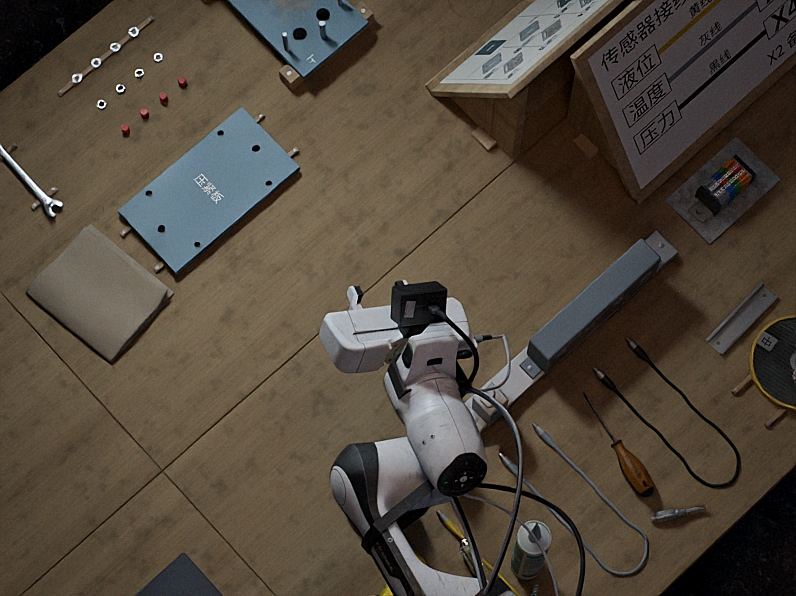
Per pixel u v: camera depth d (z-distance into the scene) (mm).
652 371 3297
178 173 3376
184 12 3479
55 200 3372
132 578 3205
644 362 3302
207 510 3235
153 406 3283
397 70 3447
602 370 3298
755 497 3238
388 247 3358
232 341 3314
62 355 3308
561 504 3236
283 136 3414
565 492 3242
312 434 3270
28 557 3215
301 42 3412
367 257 3354
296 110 3428
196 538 3223
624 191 3385
